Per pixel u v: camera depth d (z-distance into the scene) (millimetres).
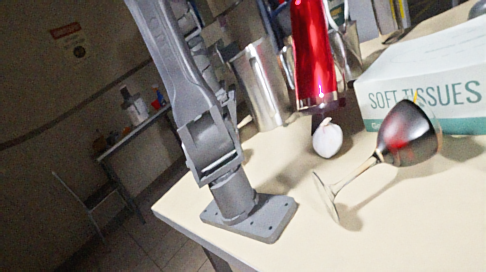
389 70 376
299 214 366
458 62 296
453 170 286
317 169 427
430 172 300
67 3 3014
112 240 3050
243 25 4161
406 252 244
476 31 331
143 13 348
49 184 2926
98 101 3210
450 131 326
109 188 2815
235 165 394
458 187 267
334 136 413
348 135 457
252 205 417
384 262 249
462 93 298
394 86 357
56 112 2953
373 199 316
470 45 312
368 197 323
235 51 4014
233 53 3992
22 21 2827
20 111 2796
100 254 2917
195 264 1849
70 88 3028
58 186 2974
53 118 2938
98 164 3223
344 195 348
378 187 327
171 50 360
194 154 391
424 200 276
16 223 2799
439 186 280
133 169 3479
